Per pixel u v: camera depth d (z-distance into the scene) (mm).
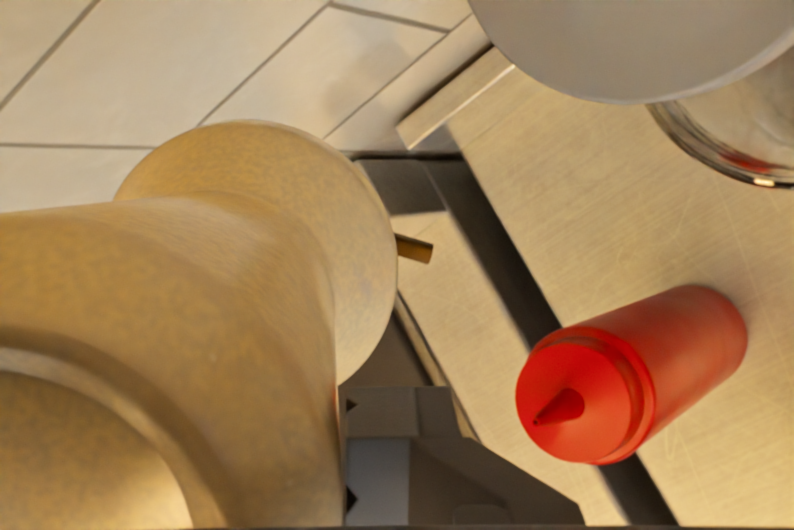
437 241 613
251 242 151
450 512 118
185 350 111
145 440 113
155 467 114
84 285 111
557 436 378
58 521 117
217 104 418
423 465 121
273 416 115
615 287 543
